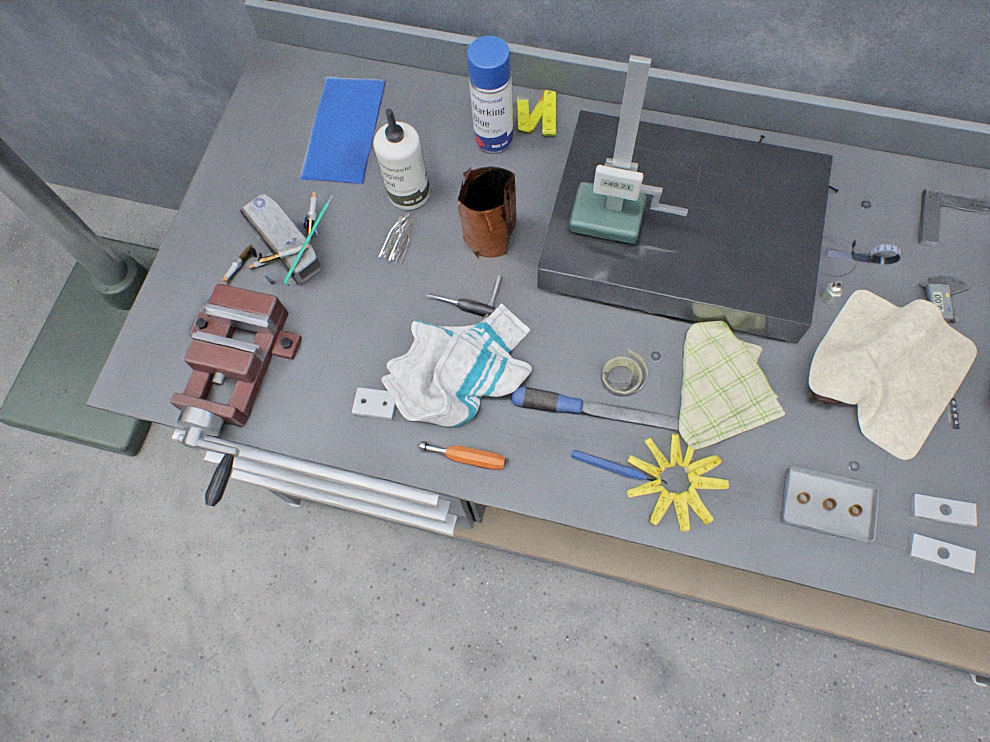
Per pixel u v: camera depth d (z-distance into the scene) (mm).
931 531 1068
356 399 1157
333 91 1384
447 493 1111
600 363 1177
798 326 1116
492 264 1247
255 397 1174
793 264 1143
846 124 1265
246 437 1153
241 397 1154
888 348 1118
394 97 1378
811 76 1274
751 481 1102
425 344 1167
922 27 1142
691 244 1162
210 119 1845
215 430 1116
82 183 2345
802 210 1177
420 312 1220
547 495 1105
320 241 1274
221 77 1683
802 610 1677
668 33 1267
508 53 1150
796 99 1247
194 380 1166
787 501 1072
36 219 1782
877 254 1228
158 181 2206
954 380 1139
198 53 1627
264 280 1251
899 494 1088
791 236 1161
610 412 1135
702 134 1235
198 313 1233
